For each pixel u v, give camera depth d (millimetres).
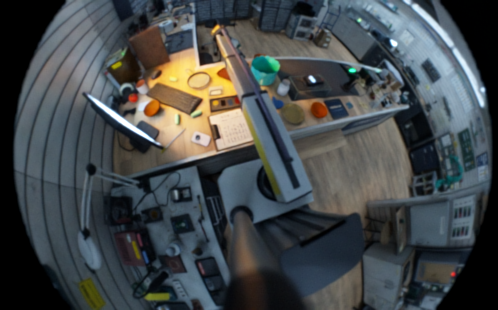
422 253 469
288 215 494
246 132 755
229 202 489
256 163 542
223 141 725
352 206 1530
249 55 2094
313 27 2110
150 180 586
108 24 376
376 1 1212
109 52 515
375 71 1084
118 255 382
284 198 366
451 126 831
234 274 89
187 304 404
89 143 415
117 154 627
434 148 1244
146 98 758
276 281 66
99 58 418
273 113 435
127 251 368
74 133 302
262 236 449
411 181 1818
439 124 1122
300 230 315
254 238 174
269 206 500
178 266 472
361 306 971
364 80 1008
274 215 492
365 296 958
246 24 2502
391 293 532
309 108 864
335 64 1094
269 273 77
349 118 895
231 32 2316
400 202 987
